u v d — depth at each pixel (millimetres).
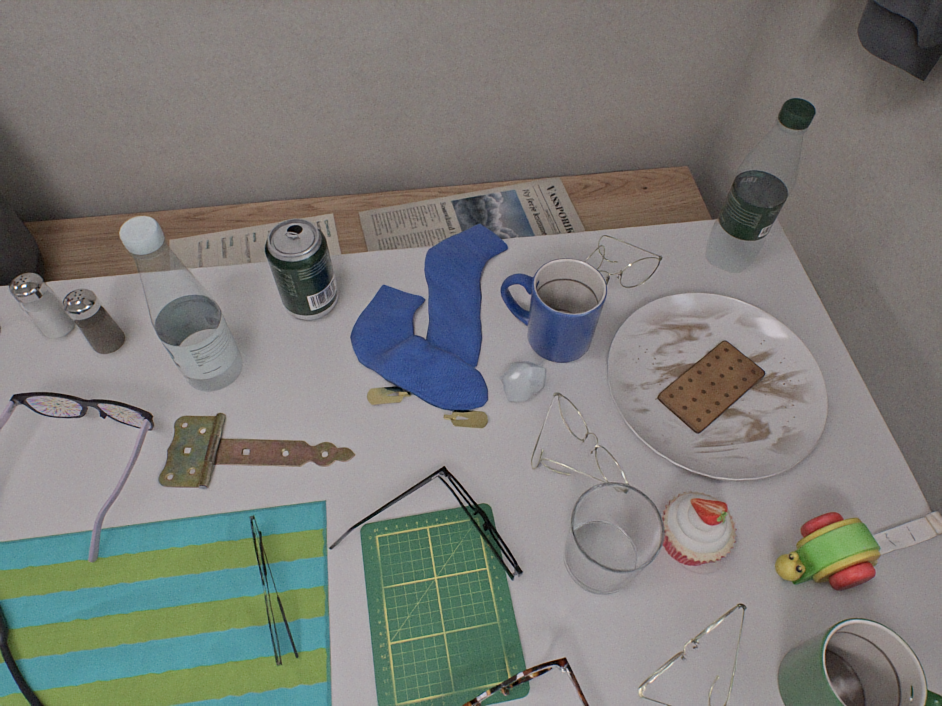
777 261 887
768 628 638
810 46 1062
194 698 595
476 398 757
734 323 815
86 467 712
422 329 817
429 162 1340
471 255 863
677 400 758
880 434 752
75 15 1017
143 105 1152
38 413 732
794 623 641
